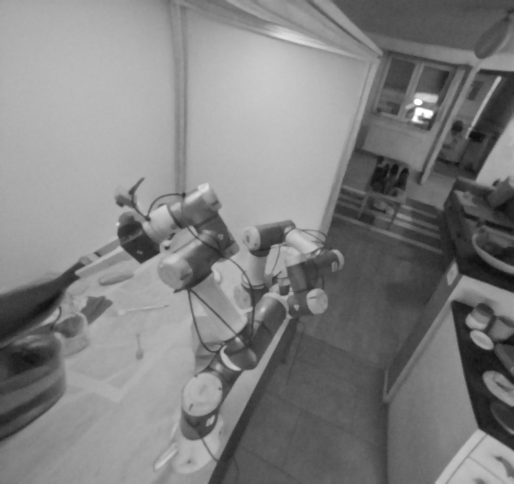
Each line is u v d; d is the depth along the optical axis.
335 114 1.214
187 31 1.261
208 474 0.749
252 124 1.345
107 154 1.143
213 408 0.683
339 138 1.250
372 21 4.801
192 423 0.684
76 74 0.988
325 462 1.538
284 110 1.272
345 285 2.767
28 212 0.995
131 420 0.807
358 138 6.995
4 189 0.939
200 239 0.572
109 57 1.054
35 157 0.961
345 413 1.760
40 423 0.803
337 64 1.134
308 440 1.597
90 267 0.582
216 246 0.603
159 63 1.229
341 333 2.270
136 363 0.922
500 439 0.928
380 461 1.605
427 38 5.217
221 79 1.300
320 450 1.573
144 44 1.151
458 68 5.861
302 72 1.185
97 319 1.021
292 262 0.772
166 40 1.231
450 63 5.865
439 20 3.750
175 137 1.457
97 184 1.147
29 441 0.783
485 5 3.051
